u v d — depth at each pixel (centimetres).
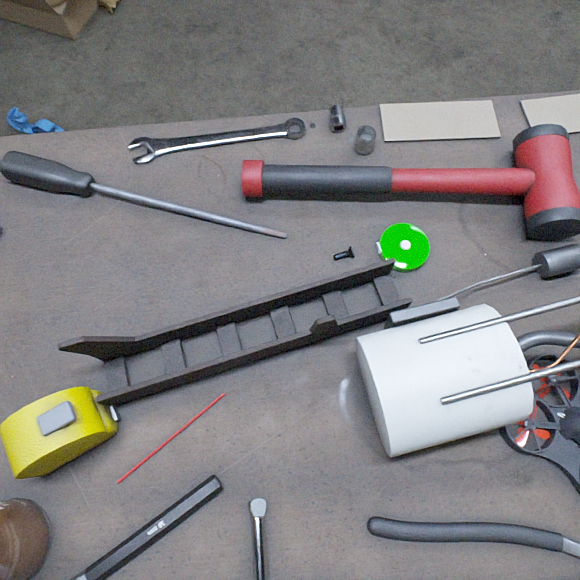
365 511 40.6
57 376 45.1
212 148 54.7
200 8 191.3
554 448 41.2
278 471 41.8
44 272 49.1
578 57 180.2
